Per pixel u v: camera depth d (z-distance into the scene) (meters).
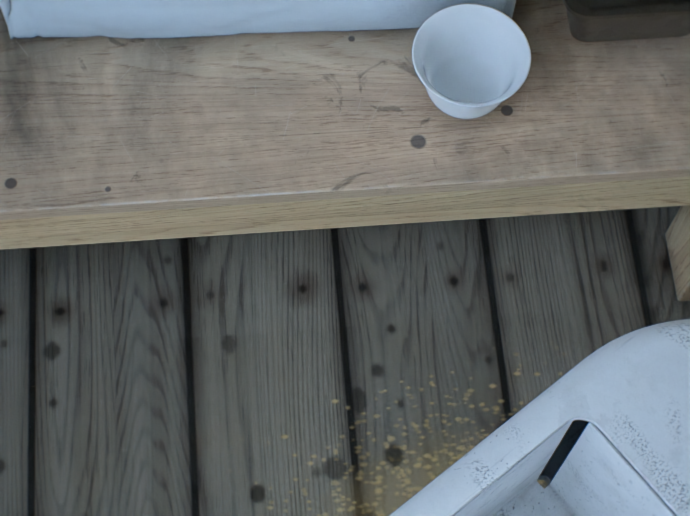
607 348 0.864
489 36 1.054
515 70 1.036
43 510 1.188
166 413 1.225
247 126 1.062
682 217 1.247
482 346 1.258
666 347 0.856
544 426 0.834
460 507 0.813
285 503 1.196
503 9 1.074
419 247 1.295
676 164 1.059
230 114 1.066
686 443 0.832
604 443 0.846
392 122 1.067
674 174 1.066
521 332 1.264
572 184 1.085
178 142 1.055
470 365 1.250
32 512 1.187
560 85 1.084
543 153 1.060
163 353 1.247
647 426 0.836
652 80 1.088
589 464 0.890
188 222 1.090
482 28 1.051
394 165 1.052
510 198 1.099
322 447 1.216
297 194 1.043
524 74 1.019
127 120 1.061
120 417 1.222
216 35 1.094
